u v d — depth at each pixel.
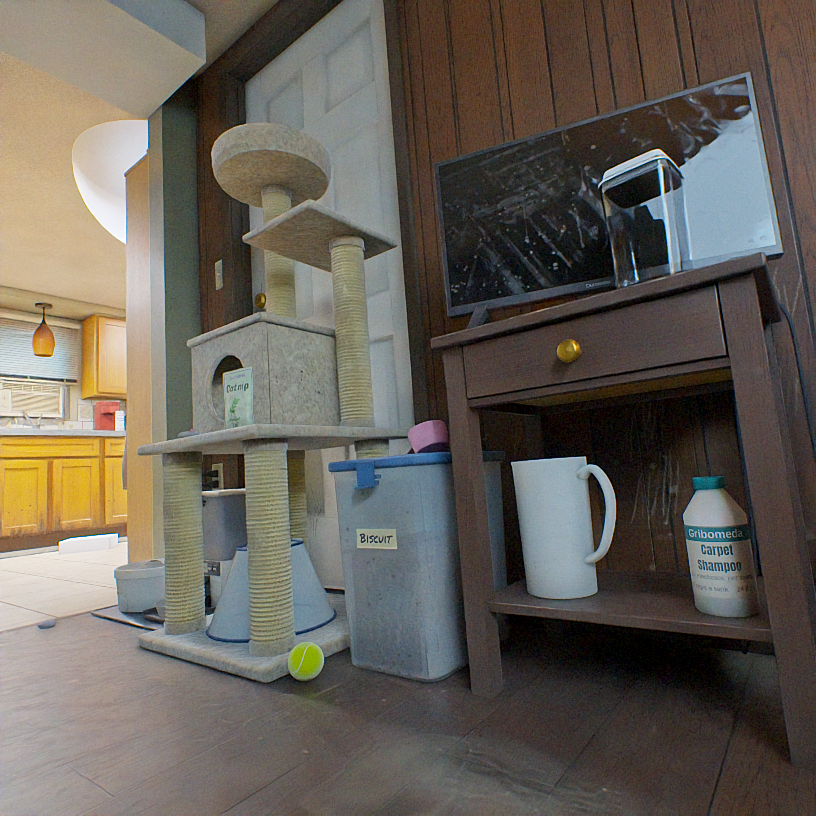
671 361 0.700
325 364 1.422
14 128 2.484
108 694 0.972
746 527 0.705
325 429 1.160
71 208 3.204
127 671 1.090
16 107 2.353
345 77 1.805
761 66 0.983
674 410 1.041
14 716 0.904
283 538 1.075
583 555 0.850
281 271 1.583
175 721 0.836
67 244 3.653
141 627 1.427
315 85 1.896
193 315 2.119
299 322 1.355
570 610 0.779
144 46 1.847
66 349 4.874
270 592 1.044
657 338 0.712
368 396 1.344
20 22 1.718
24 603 1.909
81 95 2.312
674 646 0.998
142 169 2.319
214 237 2.107
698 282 0.672
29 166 2.773
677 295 0.700
